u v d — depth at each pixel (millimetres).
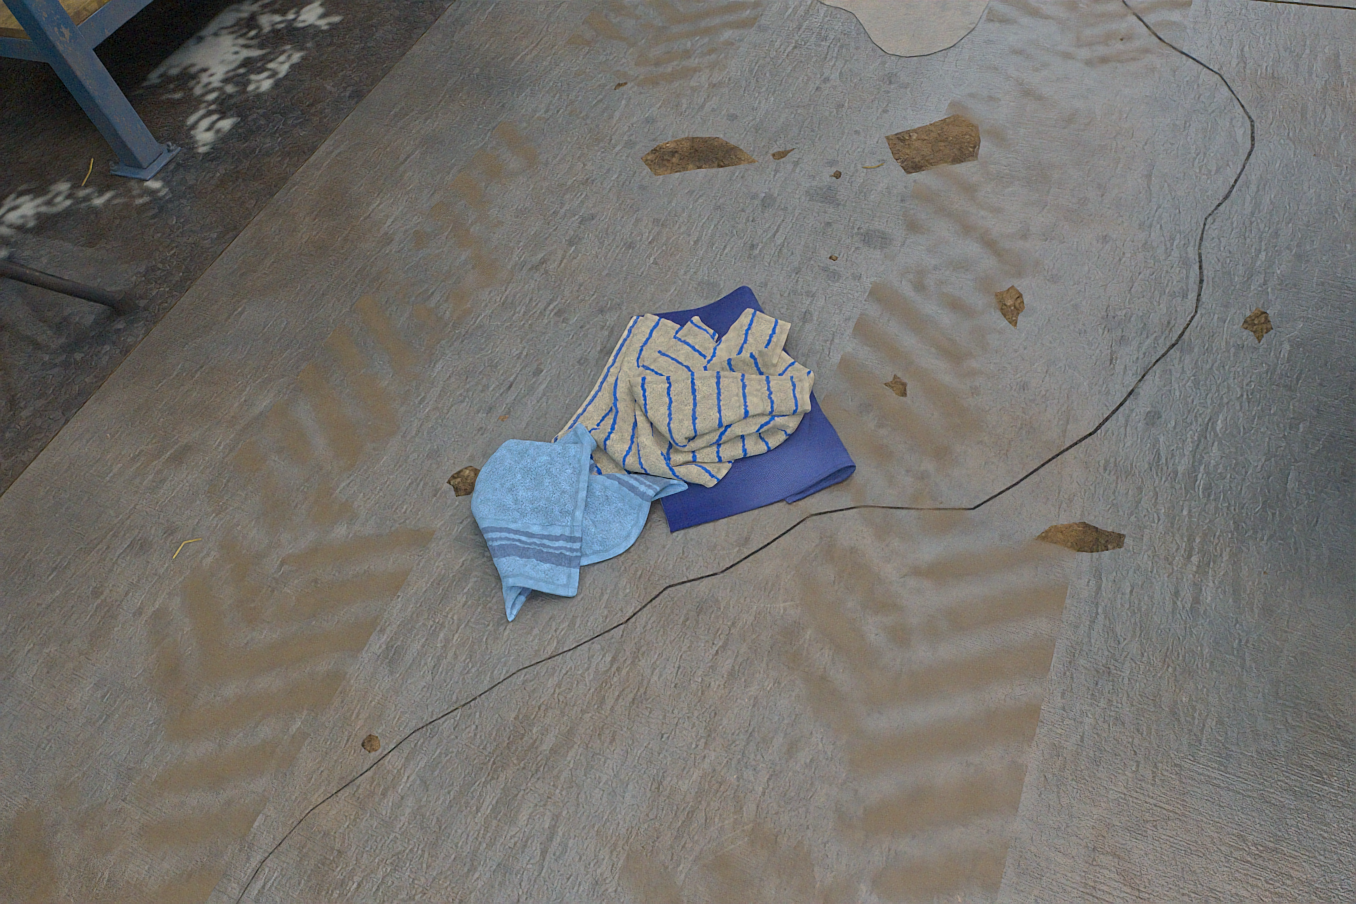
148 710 994
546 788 897
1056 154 1349
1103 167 1322
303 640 1021
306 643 1019
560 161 1471
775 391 1092
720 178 1402
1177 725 862
